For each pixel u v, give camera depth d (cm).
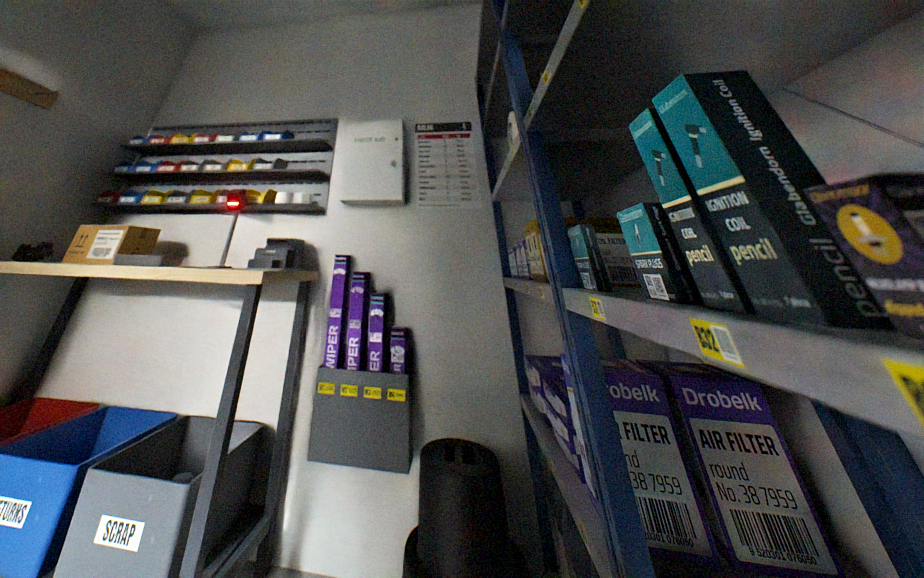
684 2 42.2
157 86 250.4
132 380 156.4
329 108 224.8
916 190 17.7
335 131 212.3
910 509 44.5
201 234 190.6
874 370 15.8
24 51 172.4
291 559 118.0
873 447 48.0
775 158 26.1
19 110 168.4
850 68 50.6
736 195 26.3
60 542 98.7
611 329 133.2
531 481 118.6
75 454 133.0
